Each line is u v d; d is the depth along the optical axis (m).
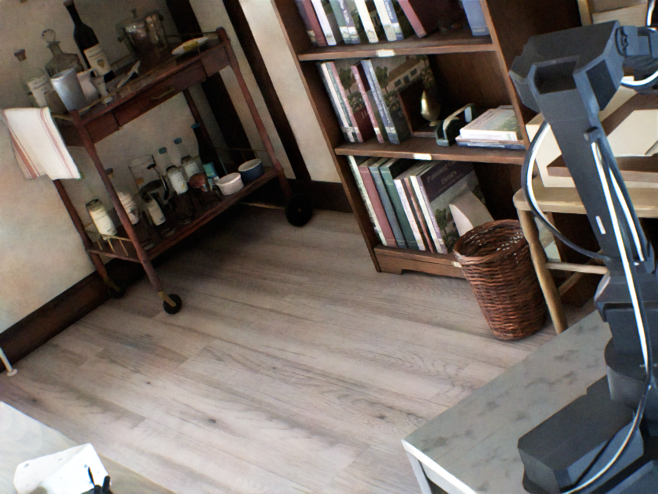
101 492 1.277
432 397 2.811
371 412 2.851
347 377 3.049
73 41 3.989
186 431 3.105
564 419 1.183
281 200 4.376
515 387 1.364
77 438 3.300
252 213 4.441
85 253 4.106
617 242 1.108
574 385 1.324
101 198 4.124
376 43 3.030
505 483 1.211
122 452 3.131
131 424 3.256
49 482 1.387
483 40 2.692
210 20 4.057
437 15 2.919
